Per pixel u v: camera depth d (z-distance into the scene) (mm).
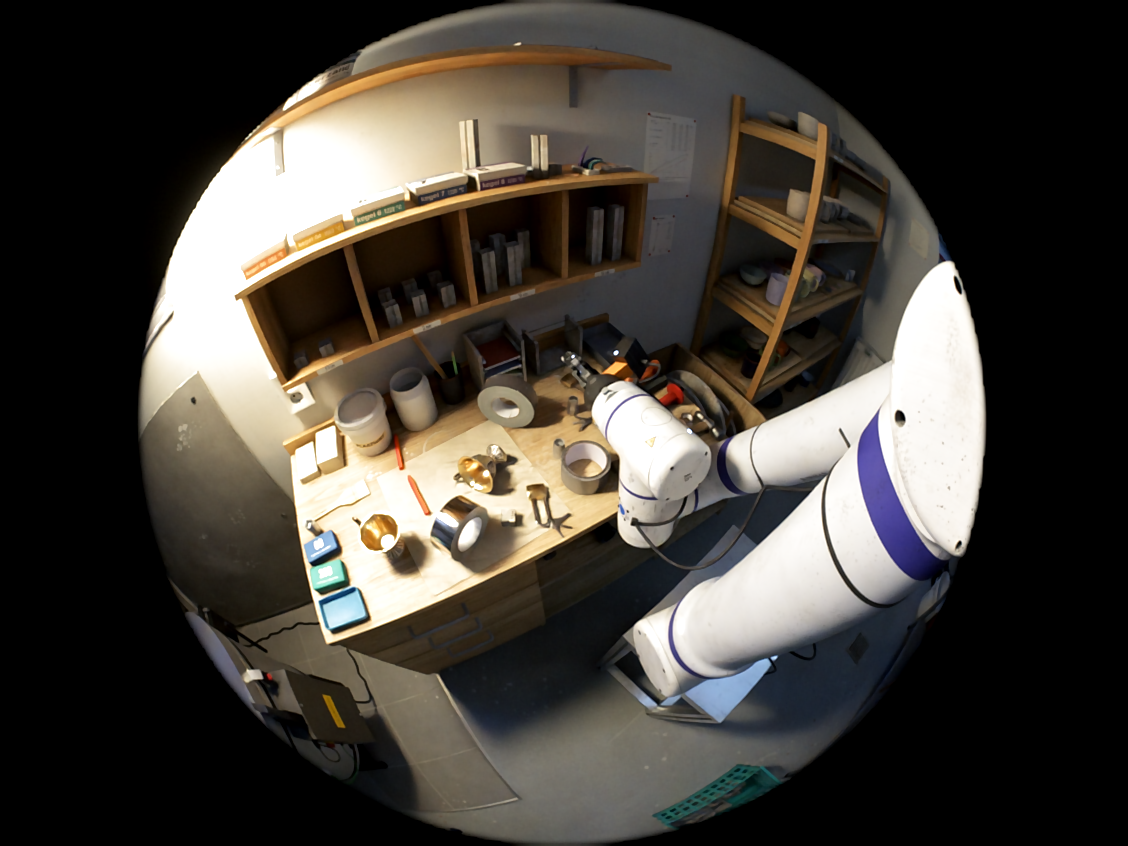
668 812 706
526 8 366
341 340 716
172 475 602
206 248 421
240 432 761
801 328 1775
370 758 831
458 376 958
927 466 101
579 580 1429
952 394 81
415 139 581
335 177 544
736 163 978
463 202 576
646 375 1057
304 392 807
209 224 385
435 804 762
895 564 134
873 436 165
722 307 1572
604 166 728
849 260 1580
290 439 875
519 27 435
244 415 744
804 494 1781
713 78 712
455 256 743
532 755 1018
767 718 1027
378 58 357
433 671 1109
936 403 92
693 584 808
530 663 1297
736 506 1760
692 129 855
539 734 1086
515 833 665
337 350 693
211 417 645
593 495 842
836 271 1575
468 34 408
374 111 479
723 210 1135
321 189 543
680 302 1398
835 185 1325
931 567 110
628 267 920
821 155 667
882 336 1576
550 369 1106
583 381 701
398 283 799
